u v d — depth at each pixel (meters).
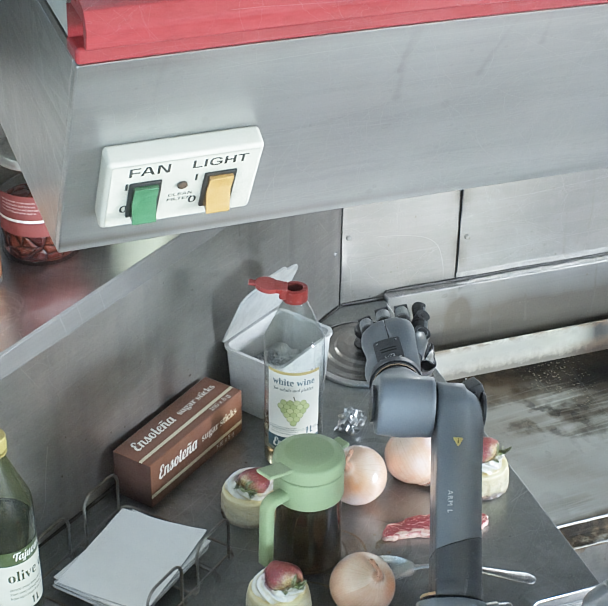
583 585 1.958
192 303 2.147
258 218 1.307
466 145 1.300
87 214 1.223
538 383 2.602
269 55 1.110
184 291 2.120
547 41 1.197
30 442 1.927
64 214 1.214
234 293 2.233
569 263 2.624
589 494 2.352
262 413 2.240
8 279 1.611
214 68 1.104
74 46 1.054
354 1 1.072
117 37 1.028
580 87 1.271
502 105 1.261
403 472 2.093
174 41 1.070
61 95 1.127
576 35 1.201
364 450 2.068
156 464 2.052
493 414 2.525
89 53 1.053
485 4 1.138
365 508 2.085
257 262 2.261
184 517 2.063
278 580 1.871
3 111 1.434
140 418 2.124
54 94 1.155
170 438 2.093
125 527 1.999
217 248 2.158
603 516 2.311
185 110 1.139
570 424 2.504
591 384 2.601
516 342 2.614
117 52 1.060
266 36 1.092
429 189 1.348
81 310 1.586
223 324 2.233
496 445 2.102
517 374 2.623
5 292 1.589
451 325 2.593
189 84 1.112
